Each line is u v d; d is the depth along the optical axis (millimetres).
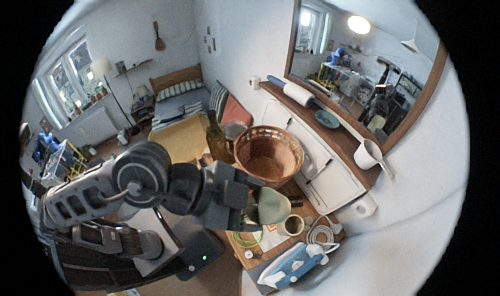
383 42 117
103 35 694
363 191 297
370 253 188
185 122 1163
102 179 86
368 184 219
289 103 402
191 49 1736
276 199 197
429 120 86
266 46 501
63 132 997
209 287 759
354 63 219
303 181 539
